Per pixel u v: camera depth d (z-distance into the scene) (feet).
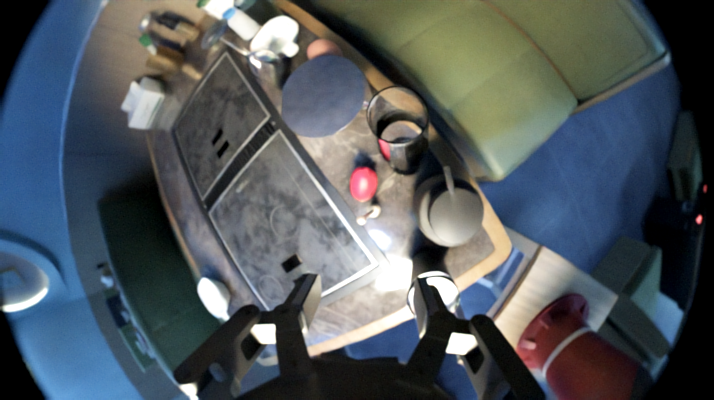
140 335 3.510
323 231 1.366
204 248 1.774
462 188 0.763
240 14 1.151
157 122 1.985
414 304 0.407
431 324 0.268
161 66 1.554
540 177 2.762
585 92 1.177
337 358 0.224
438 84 1.972
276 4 1.325
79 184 1.761
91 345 2.642
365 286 1.310
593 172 2.277
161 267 3.082
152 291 2.656
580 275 0.769
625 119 1.626
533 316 0.897
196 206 1.755
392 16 1.985
